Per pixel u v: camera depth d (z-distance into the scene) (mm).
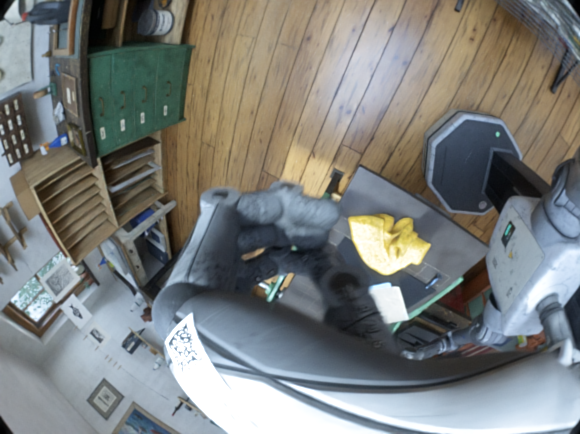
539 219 266
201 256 56
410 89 968
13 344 792
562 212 207
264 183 1705
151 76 1060
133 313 2358
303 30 979
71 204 1210
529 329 304
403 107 1041
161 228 2395
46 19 286
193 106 1530
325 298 86
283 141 1446
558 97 509
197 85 1410
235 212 82
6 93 438
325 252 109
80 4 357
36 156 860
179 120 1561
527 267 298
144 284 2332
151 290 2142
